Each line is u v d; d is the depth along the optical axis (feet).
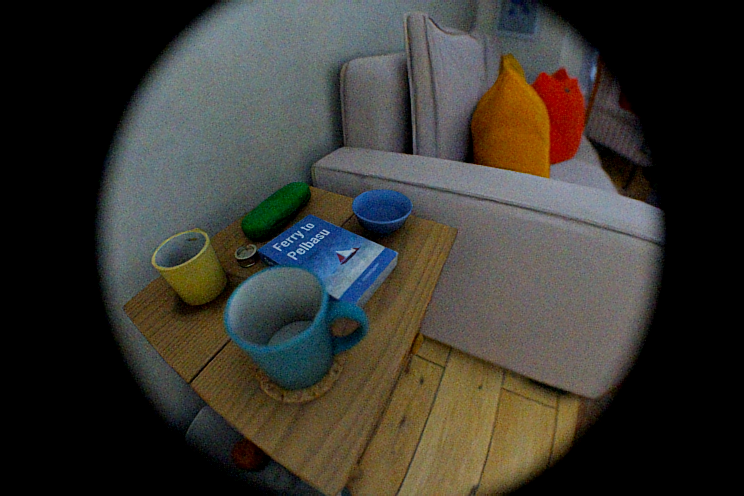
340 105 2.299
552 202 1.389
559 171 3.241
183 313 0.984
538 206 1.390
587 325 1.635
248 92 1.437
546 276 1.580
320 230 1.298
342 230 1.300
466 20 5.328
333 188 2.030
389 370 0.844
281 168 1.896
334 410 0.743
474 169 1.718
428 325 2.533
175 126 1.128
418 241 1.359
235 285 1.111
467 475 1.873
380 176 1.771
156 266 0.855
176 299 1.038
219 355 0.860
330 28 1.840
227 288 1.098
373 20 2.291
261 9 1.283
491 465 1.919
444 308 2.247
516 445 2.030
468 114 2.407
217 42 1.149
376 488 1.817
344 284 1.030
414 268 1.207
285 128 1.804
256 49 1.373
